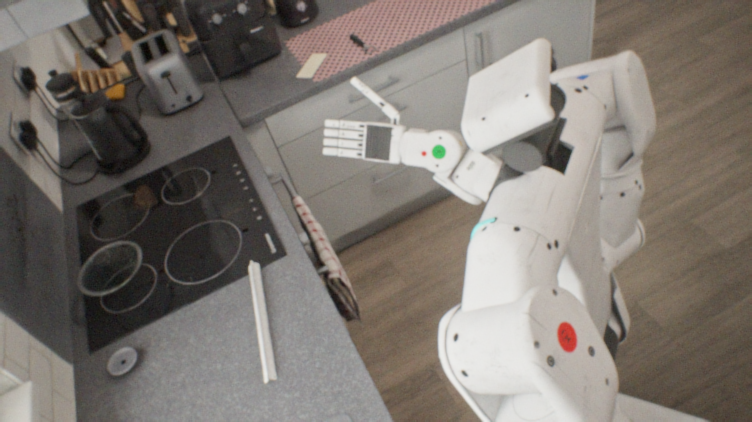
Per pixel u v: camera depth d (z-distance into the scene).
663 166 2.513
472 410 1.964
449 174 1.126
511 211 0.617
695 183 2.412
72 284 1.506
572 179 0.654
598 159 0.730
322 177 2.193
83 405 1.240
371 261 2.510
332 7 2.260
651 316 2.053
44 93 2.077
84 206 1.718
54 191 1.762
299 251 1.408
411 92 2.123
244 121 1.873
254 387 1.177
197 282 1.405
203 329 1.309
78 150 1.952
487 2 2.021
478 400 0.618
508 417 0.609
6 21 0.843
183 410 1.177
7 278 1.228
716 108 2.682
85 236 1.620
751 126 2.559
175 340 1.305
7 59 1.938
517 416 0.600
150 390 1.228
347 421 1.080
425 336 2.199
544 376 0.518
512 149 0.620
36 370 1.171
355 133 1.188
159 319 1.357
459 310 0.635
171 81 1.890
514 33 2.160
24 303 1.246
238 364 1.224
